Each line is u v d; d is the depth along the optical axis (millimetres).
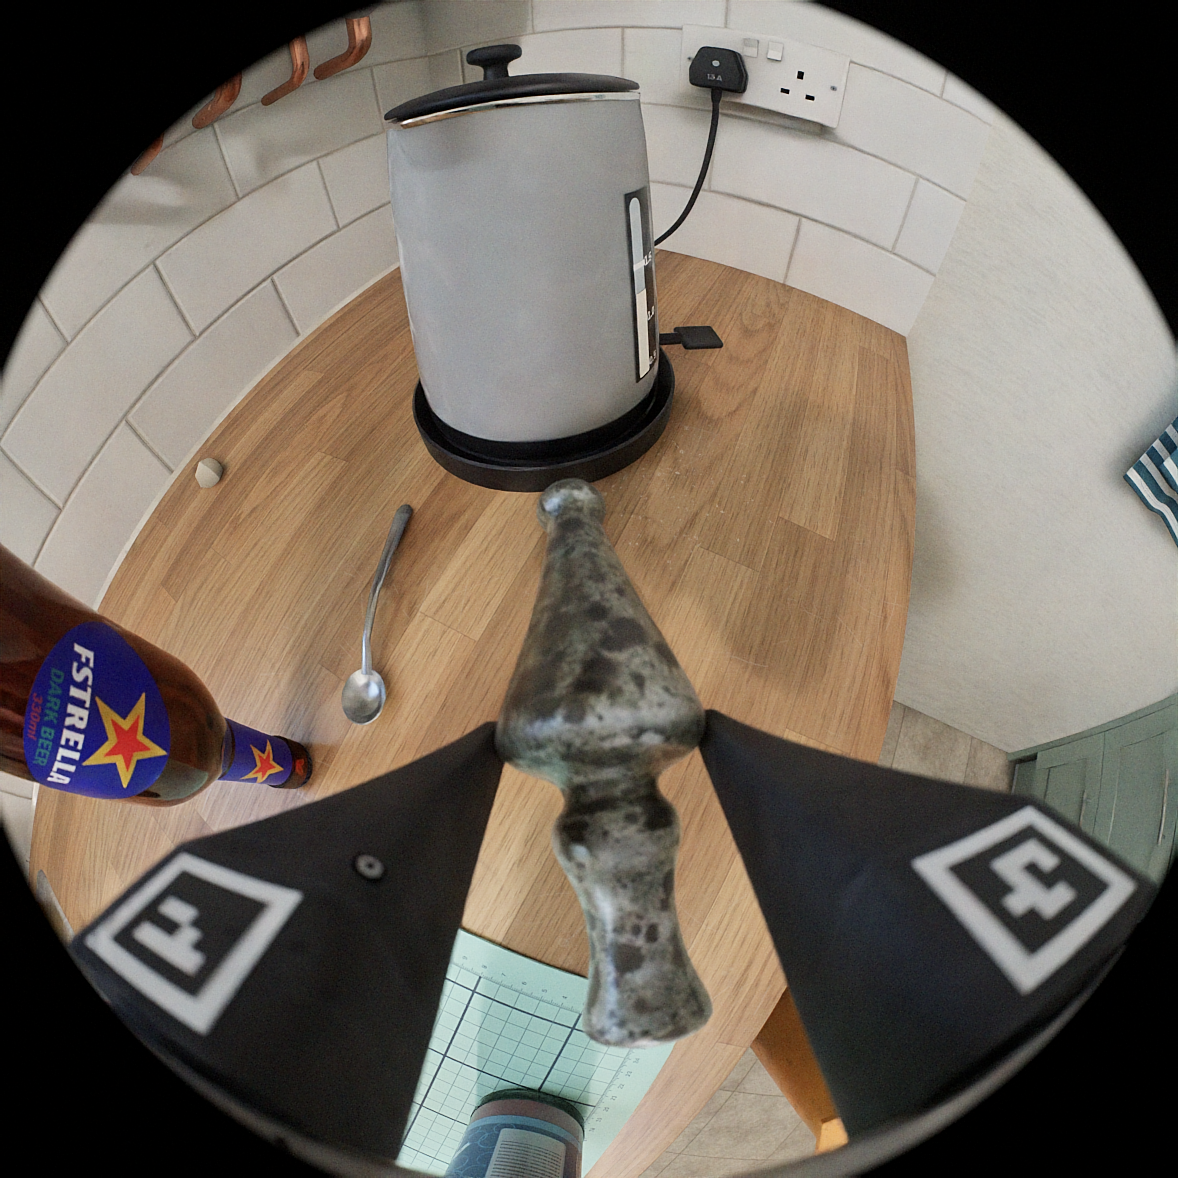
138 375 211
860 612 234
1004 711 844
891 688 215
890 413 307
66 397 146
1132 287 113
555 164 117
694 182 328
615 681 75
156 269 170
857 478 275
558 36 189
